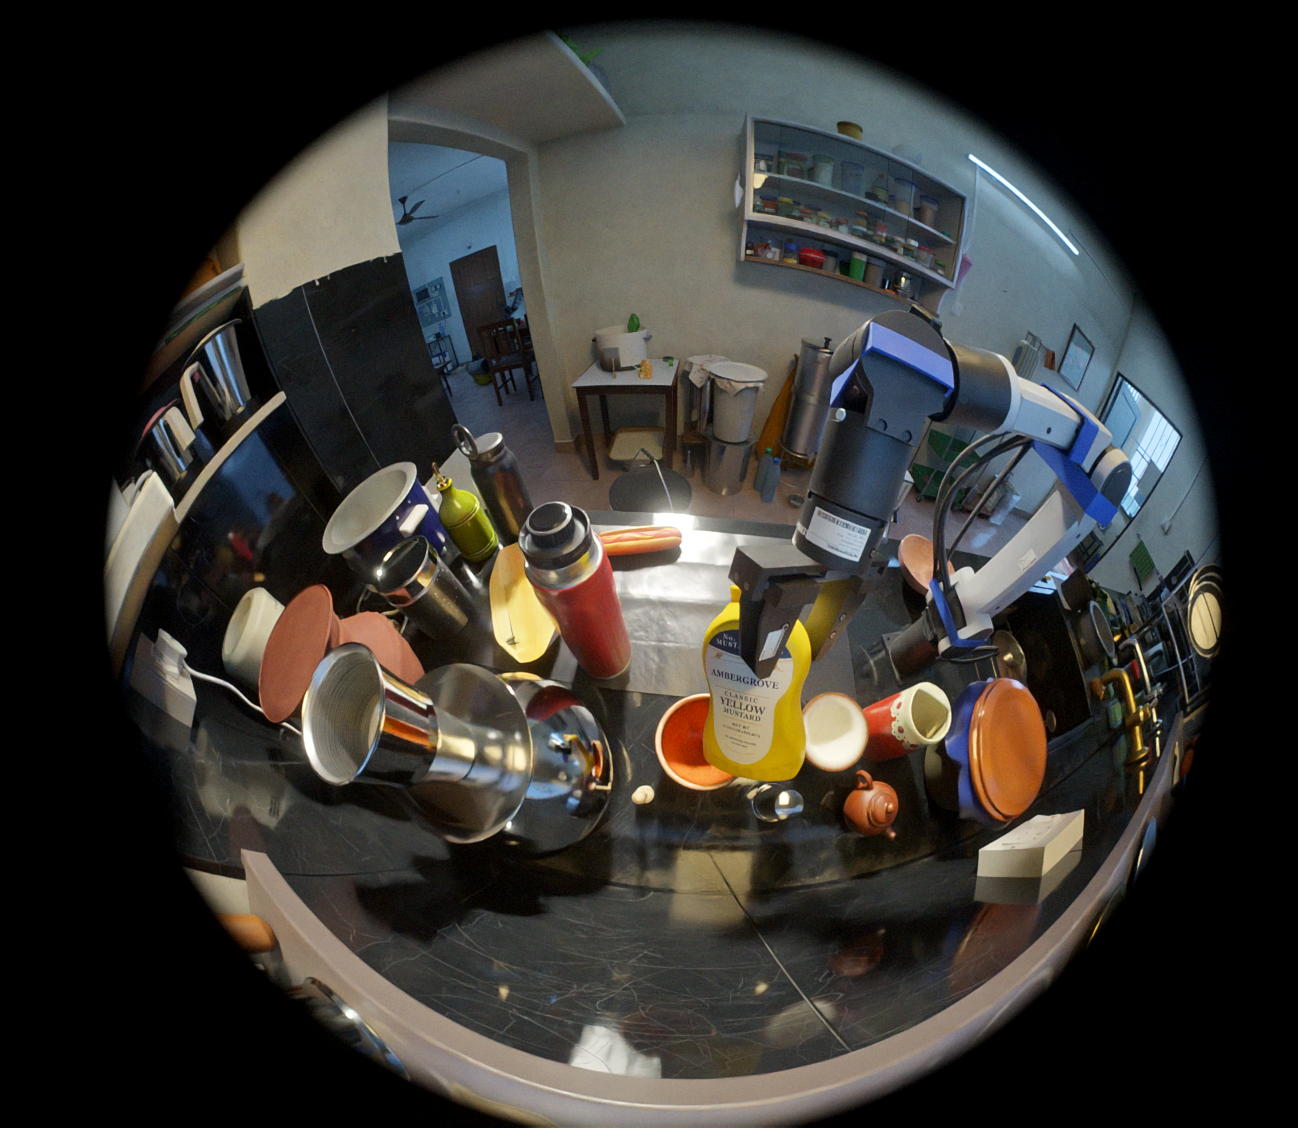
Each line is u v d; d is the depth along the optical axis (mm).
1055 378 753
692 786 279
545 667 427
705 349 1540
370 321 338
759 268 1090
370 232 183
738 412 1376
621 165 631
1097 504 80
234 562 214
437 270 2649
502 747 182
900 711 276
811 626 247
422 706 133
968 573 288
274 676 160
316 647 186
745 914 193
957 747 237
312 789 155
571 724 265
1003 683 241
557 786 220
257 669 188
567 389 1791
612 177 694
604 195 788
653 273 1185
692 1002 67
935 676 392
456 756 154
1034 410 88
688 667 428
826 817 298
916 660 364
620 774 346
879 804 245
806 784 328
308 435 302
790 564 168
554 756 233
